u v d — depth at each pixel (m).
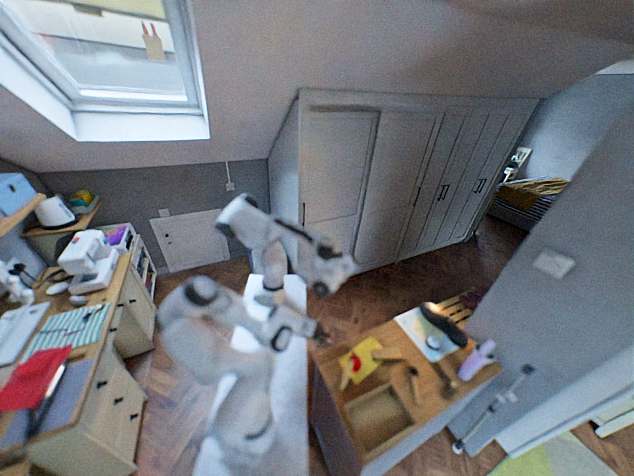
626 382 0.927
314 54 1.226
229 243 2.892
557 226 0.913
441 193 2.643
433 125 2.129
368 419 0.931
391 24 1.152
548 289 0.977
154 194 2.241
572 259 0.896
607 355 0.875
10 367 1.151
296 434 0.879
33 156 1.619
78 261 1.420
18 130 1.353
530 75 2.004
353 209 2.308
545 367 1.049
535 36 1.519
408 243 2.993
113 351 1.729
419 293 2.703
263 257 1.179
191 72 1.480
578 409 1.074
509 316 1.133
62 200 1.885
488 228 4.099
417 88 1.779
